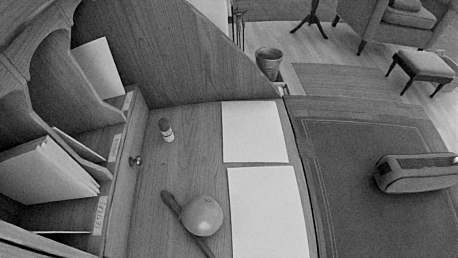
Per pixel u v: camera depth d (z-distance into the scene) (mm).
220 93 381
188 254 312
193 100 405
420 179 214
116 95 360
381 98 1117
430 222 230
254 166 334
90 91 261
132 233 343
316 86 1270
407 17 842
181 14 235
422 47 997
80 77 236
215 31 259
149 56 308
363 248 252
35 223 302
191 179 352
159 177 367
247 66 314
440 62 819
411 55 894
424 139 272
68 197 283
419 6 761
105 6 219
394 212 253
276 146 335
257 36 1642
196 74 342
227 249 301
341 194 285
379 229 253
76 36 260
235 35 1712
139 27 256
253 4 1963
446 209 226
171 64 324
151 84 368
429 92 1037
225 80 350
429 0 774
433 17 774
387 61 1227
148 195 360
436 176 204
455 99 957
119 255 307
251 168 332
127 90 361
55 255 183
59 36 176
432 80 875
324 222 279
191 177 353
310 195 297
